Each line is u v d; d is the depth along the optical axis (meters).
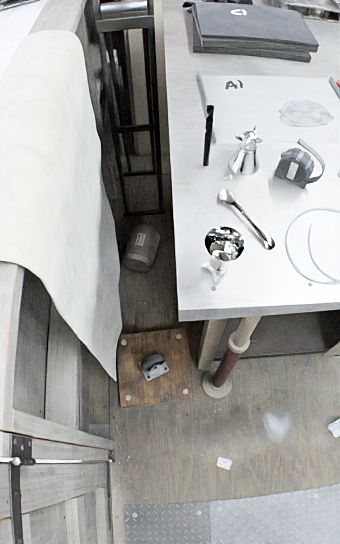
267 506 1.371
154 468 1.445
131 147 2.111
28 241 0.628
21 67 0.799
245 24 0.926
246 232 0.710
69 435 0.848
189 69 0.916
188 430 1.508
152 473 1.437
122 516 1.363
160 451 1.473
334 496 1.374
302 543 1.295
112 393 1.568
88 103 1.092
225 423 1.518
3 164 0.665
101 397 1.561
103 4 0.997
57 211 0.756
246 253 0.692
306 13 1.073
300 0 1.042
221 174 0.766
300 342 1.495
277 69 0.925
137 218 1.913
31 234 0.637
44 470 0.681
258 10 0.975
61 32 0.878
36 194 0.668
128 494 1.401
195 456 1.465
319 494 1.382
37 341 1.026
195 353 1.638
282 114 0.845
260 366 1.614
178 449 1.477
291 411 1.533
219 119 0.833
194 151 0.791
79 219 0.917
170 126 0.823
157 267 1.803
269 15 0.962
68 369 1.069
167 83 0.889
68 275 0.839
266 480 1.420
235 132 0.816
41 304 1.080
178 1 1.105
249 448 1.475
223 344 1.494
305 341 1.496
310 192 0.750
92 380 1.590
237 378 1.594
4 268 0.602
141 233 1.708
